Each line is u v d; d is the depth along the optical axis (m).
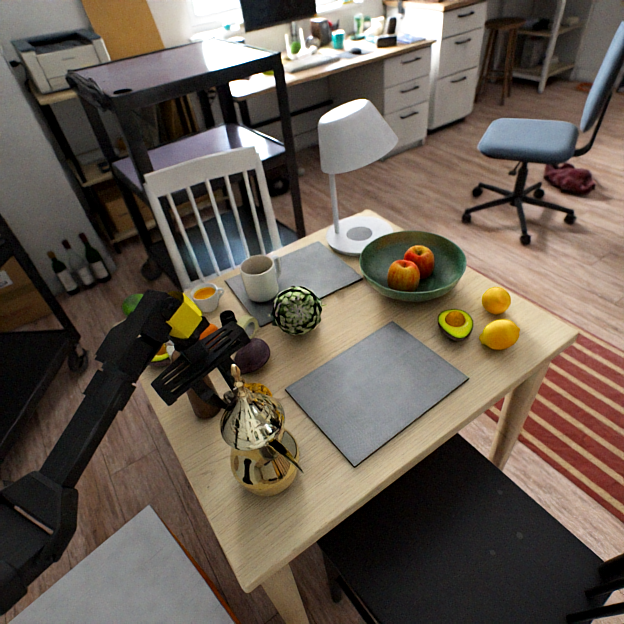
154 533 0.875
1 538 0.473
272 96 3.241
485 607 0.821
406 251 1.146
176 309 0.573
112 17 2.420
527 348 0.904
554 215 2.566
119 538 0.875
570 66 4.109
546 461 1.478
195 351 0.625
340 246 1.207
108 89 1.521
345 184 3.082
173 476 1.562
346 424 0.804
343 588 1.079
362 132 0.985
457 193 2.852
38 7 2.285
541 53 4.148
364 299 1.061
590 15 3.888
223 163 1.476
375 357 0.915
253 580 0.634
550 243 2.370
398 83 2.975
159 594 0.795
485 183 2.918
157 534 0.873
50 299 1.755
